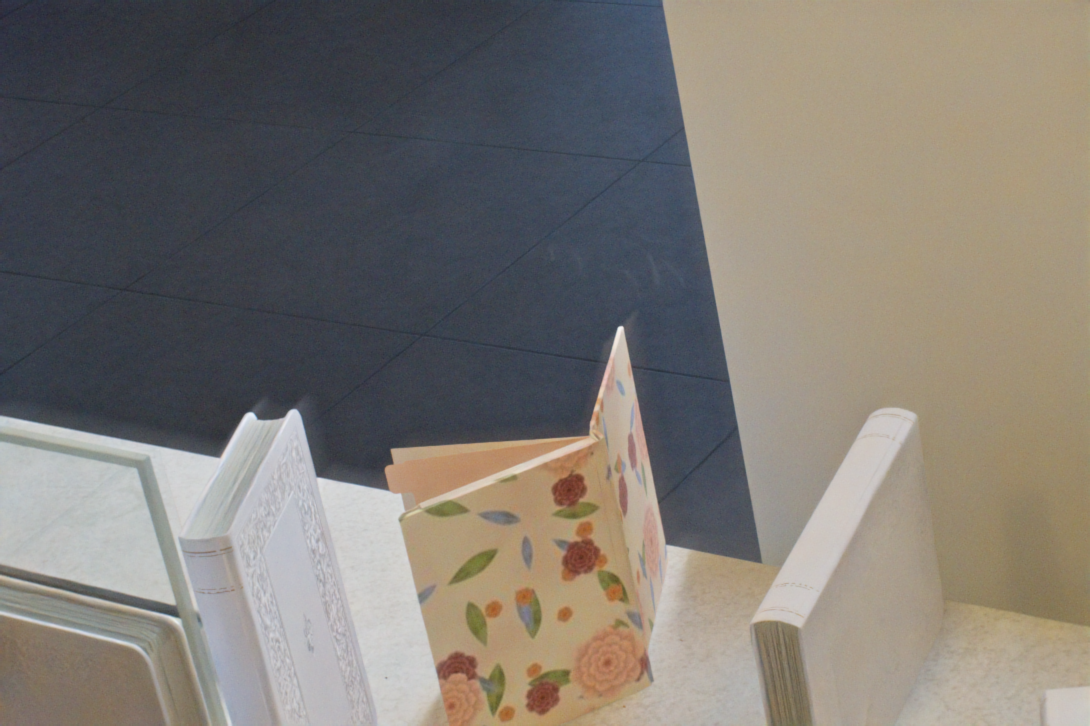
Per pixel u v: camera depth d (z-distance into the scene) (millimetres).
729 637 1628
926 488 1565
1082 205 1635
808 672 1386
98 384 4095
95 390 4079
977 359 1728
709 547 3377
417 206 4460
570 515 1533
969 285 1704
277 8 5448
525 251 4232
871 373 1777
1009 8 1596
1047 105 1614
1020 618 1590
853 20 1655
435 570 1509
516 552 1526
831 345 1783
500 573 1527
